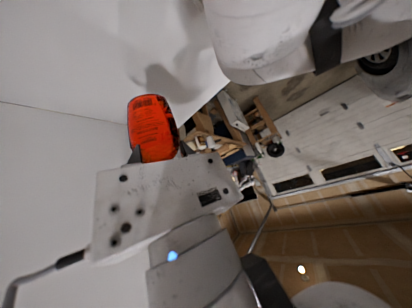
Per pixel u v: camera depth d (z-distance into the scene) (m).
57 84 0.361
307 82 2.317
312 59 0.115
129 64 0.377
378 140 2.519
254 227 3.994
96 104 0.460
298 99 2.889
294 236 3.060
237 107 1.958
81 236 0.354
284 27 0.084
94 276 0.340
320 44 0.103
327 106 2.991
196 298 0.069
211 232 0.097
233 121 1.568
